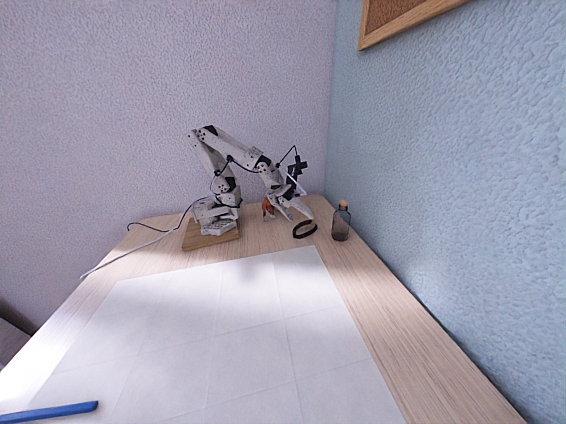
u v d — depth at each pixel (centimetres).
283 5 41.3
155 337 26.6
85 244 59.3
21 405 21.0
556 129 15.0
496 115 18.5
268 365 23.1
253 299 31.1
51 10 34.9
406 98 28.3
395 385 21.0
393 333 25.6
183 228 50.9
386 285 32.3
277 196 41.7
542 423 18.4
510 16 16.6
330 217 52.1
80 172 49.1
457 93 21.5
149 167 52.0
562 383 16.7
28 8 34.3
